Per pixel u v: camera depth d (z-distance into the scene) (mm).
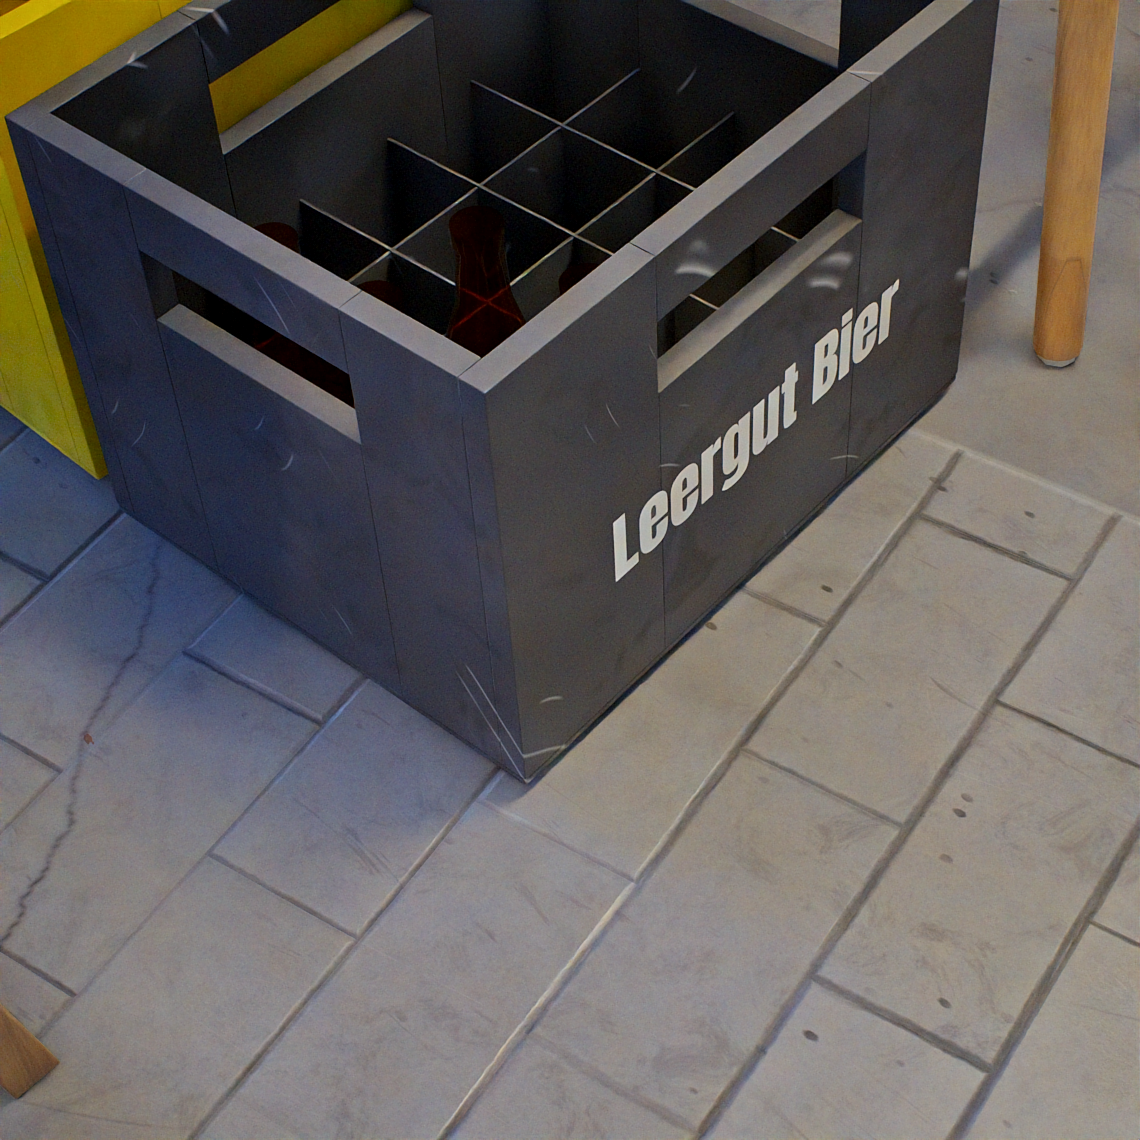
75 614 1245
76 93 1088
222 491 1172
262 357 1078
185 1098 1037
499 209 1257
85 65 1136
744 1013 1055
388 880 1115
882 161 1115
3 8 1429
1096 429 1309
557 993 1067
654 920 1093
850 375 1208
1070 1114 1013
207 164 1182
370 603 1133
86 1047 1058
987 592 1227
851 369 1206
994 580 1233
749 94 1277
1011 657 1195
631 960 1078
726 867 1112
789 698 1183
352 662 1195
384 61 1255
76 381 1247
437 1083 1037
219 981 1080
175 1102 1036
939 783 1141
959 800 1133
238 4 1143
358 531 1091
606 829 1130
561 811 1139
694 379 1070
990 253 1420
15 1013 1073
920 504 1274
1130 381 1335
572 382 982
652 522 1107
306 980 1078
